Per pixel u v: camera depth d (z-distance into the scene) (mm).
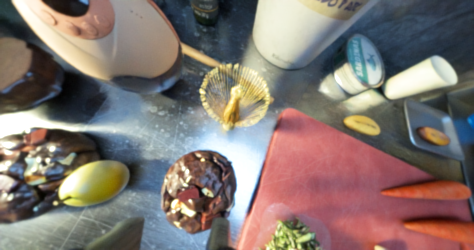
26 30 164
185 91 187
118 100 165
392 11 245
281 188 166
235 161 176
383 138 245
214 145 175
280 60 219
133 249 68
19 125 138
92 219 131
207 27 227
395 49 298
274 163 173
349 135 229
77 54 90
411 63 312
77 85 160
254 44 240
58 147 115
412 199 205
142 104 170
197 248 142
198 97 189
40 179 106
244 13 256
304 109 224
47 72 126
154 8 101
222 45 224
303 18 149
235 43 231
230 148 179
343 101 249
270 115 206
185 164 134
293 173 175
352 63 236
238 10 255
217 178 133
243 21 250
